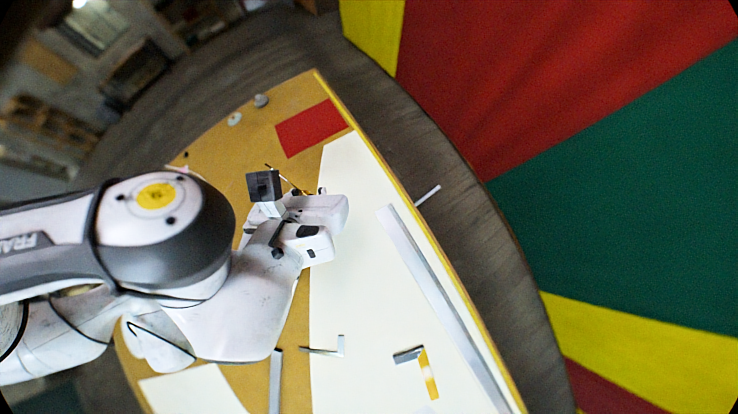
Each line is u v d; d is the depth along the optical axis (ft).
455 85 3.348
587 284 2.208
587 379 2.253
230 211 0.371
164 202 0.207
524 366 3.538
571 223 2.308
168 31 4.665
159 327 0.464
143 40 4.076
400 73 4.761
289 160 1.967
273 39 6.442
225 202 0.364
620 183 1.269
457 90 3.409
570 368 2.942
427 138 5.038
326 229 0.690
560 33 1.074
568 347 2.988
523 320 3.896
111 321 0.308
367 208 1.850
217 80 5.870
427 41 3.072
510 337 3.801
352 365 1.502
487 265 4.279
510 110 2.504
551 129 1.971
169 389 1.210
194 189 0.273
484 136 3.476
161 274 0.184
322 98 2.167
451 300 1.654
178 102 5.715
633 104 0.774
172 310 0.294
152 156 5.057
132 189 0.173
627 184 1.175
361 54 5.929
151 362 0.378
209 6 5.149
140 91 6.406
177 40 5.454
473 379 1.433
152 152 5.106
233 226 0.365
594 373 2.041
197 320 0.322
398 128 5.098
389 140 4.997
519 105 2.287
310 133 2.039
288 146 2.004
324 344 1.551
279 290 0.508
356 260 1.739
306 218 0.800
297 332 1.574
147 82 5.833
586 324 2.340
